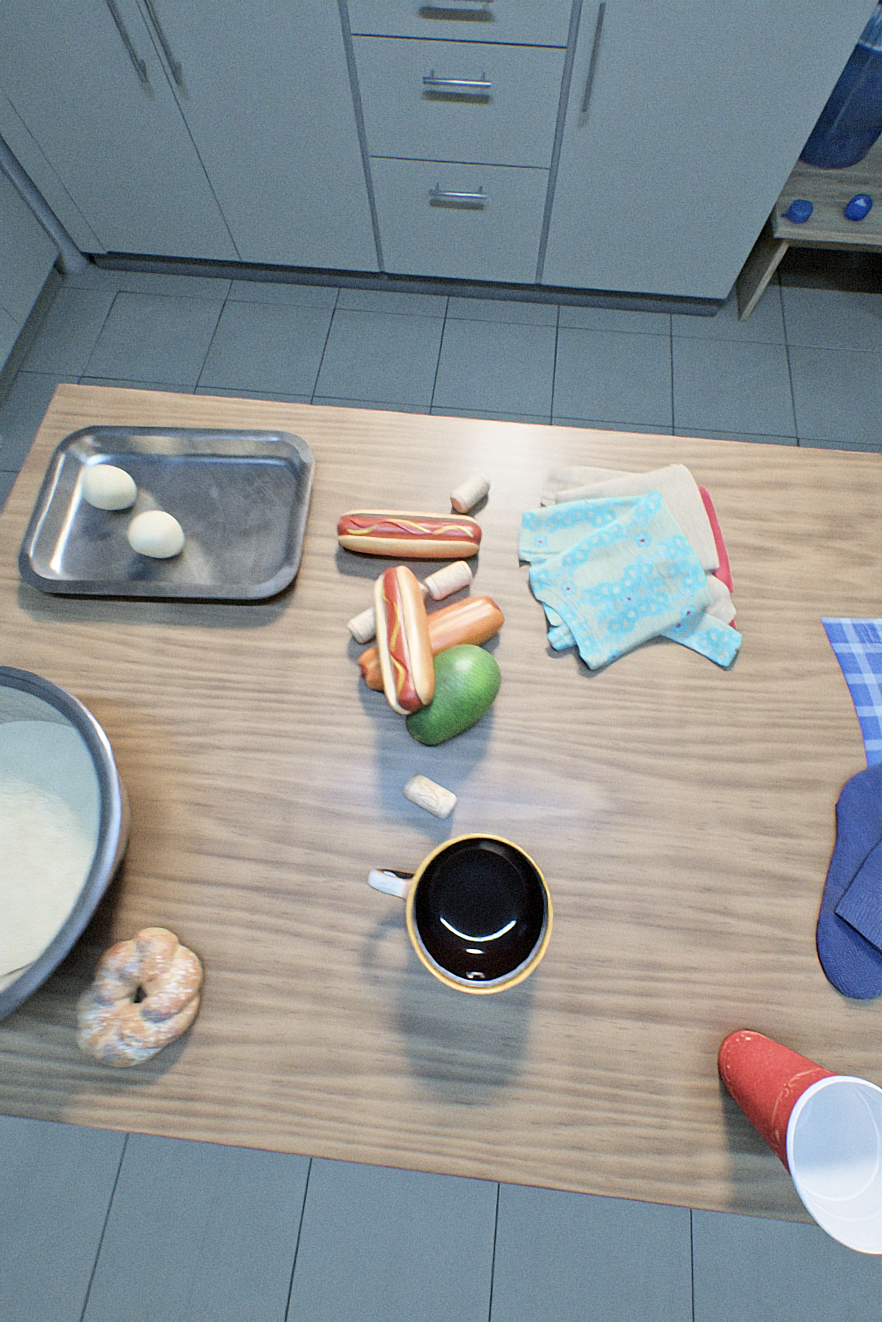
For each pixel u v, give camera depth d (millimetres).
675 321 1724
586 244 1523
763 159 1291
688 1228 996
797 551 507
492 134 1301
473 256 1590
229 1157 1030
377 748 447
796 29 1080
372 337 1702
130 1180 1019
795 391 1633
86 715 352
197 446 529
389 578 440
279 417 558
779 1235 993
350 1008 387
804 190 1479
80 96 1316
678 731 452
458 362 1669
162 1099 369
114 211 1576
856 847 413
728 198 1377
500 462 540
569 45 1152
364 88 1243
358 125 1328
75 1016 385
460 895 397
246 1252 985
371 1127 364
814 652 475
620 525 473
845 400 1622
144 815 430
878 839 414
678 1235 993
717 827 427
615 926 404
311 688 464
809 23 1071
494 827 427
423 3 1101
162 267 1768
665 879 415
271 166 1419
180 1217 1001
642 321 1724
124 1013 369
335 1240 991
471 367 1662
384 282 1734
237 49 1201
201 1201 1009
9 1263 980
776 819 429
